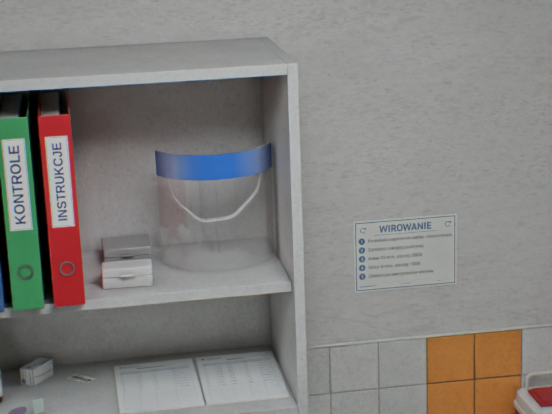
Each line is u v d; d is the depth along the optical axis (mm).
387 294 2497
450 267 2503
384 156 2420
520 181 2480
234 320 2439
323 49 2345
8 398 2268
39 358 2357
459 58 2393
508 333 2555
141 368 2363
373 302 2497
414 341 2525
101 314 2391
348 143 2401
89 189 2323
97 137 2300
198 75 2005
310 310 2479
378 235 2460
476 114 2428
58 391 2288
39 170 2299
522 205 2494
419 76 2389
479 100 2422
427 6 2356
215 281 2163
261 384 2273
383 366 2529
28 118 2019
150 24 2280
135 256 2252
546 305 2561
